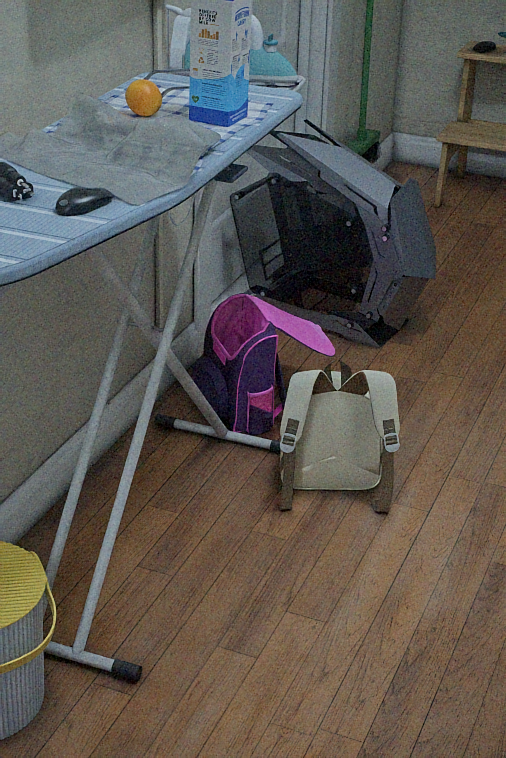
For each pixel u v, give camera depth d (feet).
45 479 8.924
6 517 8.508
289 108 8.045
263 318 9.965
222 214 11.958
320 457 9.212
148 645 7.826
